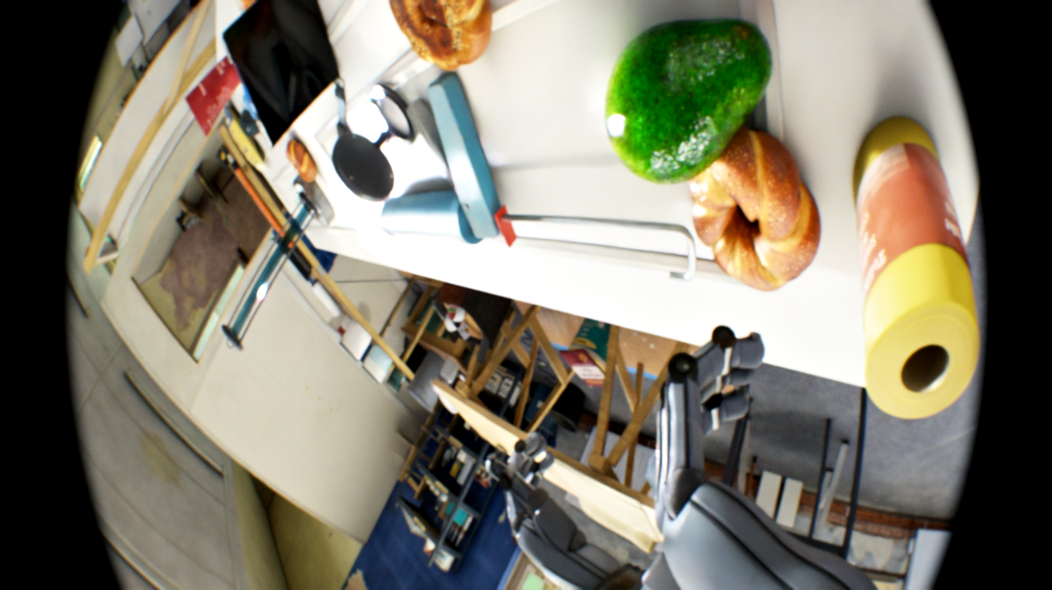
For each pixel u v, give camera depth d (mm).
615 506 1463
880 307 102
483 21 226
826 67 132
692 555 83
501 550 2992
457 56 253
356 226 850
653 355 2000
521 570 2944
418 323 3713
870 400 1063
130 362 2241
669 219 295
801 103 158
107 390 1475
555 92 275
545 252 442
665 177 187
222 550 2147
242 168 1320
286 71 332
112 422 1371
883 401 113
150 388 2505
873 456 1225
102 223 942
